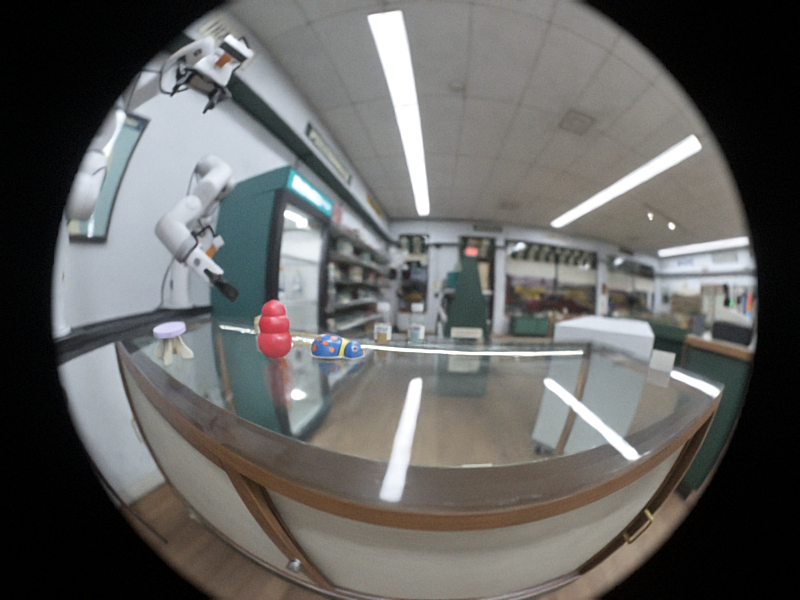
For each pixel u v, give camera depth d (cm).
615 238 460.6
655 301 477.5
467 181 355.3
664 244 334.3
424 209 502.2
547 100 123.2
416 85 143.6
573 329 99.2
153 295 59.6
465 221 577.2
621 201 258.5
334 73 119.2
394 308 616.2
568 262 677.1
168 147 43.5
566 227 495.0
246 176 115.5
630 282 508.2
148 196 44.0
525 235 555.1
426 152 274.9
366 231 418.1
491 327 595.4
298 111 146.3
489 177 328.0
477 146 244.3
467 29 63.4
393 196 447.7
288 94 121.4
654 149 89.5
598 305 530.2
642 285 496.5
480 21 51.0
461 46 85.1
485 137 220.5
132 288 45.0
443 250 590.1
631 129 91.5
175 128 41.0
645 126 69.5
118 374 31.4
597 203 296.9
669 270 402.2
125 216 32.5
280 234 95.0
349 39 78.1
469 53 91.8
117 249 32.0
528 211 448.1
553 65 73.1
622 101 63.7
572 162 216.9
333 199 265.0
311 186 115.9
